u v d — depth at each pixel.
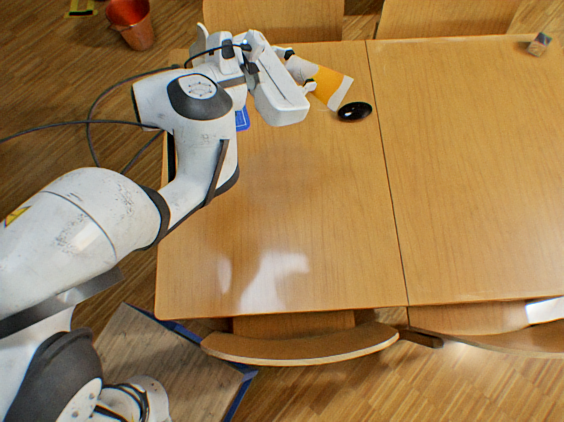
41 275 0.361
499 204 1.045
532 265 0.987
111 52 2.157
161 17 2.244
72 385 0.373
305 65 0.756
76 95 2.059
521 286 0.969
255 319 1.215
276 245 1.007
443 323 1.209
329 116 1.142
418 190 1.060
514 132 1.122
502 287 0.968
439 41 1.238
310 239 1.013
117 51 2.160
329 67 1.203
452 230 1.020
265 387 1.568
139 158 1.928
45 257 0.365
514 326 1.205
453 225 1.025
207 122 0.564
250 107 1.153
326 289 0.968
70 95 2.059
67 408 0.370
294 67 0.757
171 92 0.585
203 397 0.979
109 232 0.412
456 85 1.179
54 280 0.369
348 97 1.165
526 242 1.008
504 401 1.547
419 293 0.964
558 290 0.965
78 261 0.385
